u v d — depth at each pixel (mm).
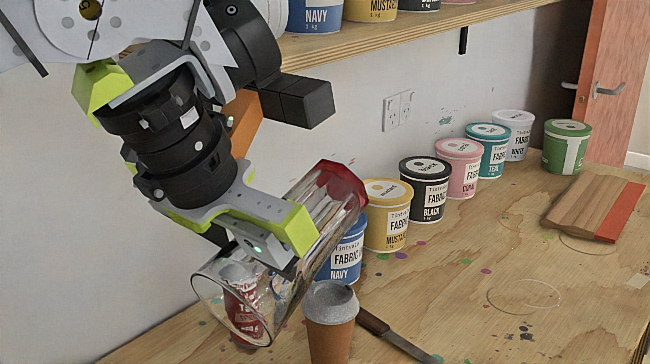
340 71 1138
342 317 758
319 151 1152
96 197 788
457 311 951
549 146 1459
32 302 755
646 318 941
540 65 2013
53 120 714
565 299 985
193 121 384
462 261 1091
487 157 1410
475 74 1622
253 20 374
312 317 761
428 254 1112
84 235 789
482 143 1399
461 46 1496
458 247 1137
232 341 878
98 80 344
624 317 942
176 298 952
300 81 433
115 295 855
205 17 350
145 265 884
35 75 683
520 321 930
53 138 719
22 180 703
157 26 339
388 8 949
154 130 357
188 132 384
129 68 374
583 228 1165
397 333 899
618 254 1120
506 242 1157
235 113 441
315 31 840
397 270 1060
